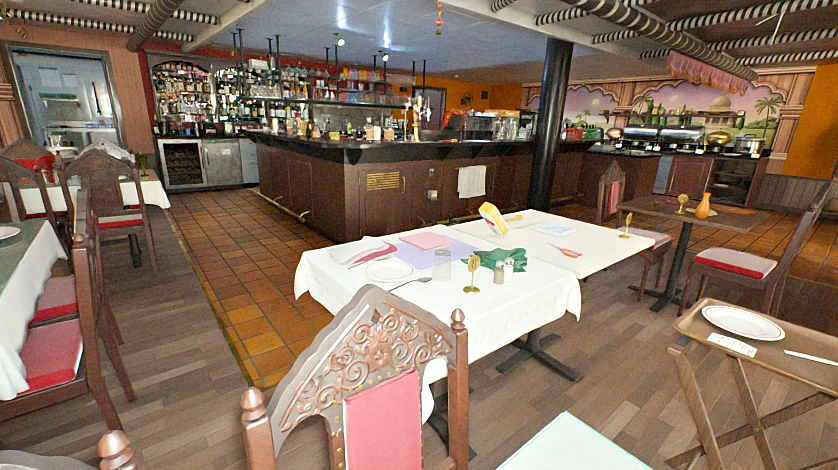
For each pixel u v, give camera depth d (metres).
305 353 0.557
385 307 0.617
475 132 4.392
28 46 4.880
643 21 3.159
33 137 5.196
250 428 0.501
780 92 5.995
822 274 3.489
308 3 3.437
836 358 0.949
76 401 1.665
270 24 4.294
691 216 2.371
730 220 2.302
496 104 10.478
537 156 4.497
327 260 1.431
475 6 3.052
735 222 2.257
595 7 2.696
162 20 3.480
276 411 0.526
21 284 1.257
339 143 3.067
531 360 2.068
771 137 6.162
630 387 1.881
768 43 3.966
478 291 1.199
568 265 1.471
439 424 1.566
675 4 3.102
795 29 3.723
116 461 0.433
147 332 2.200
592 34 4.223
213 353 2.030
